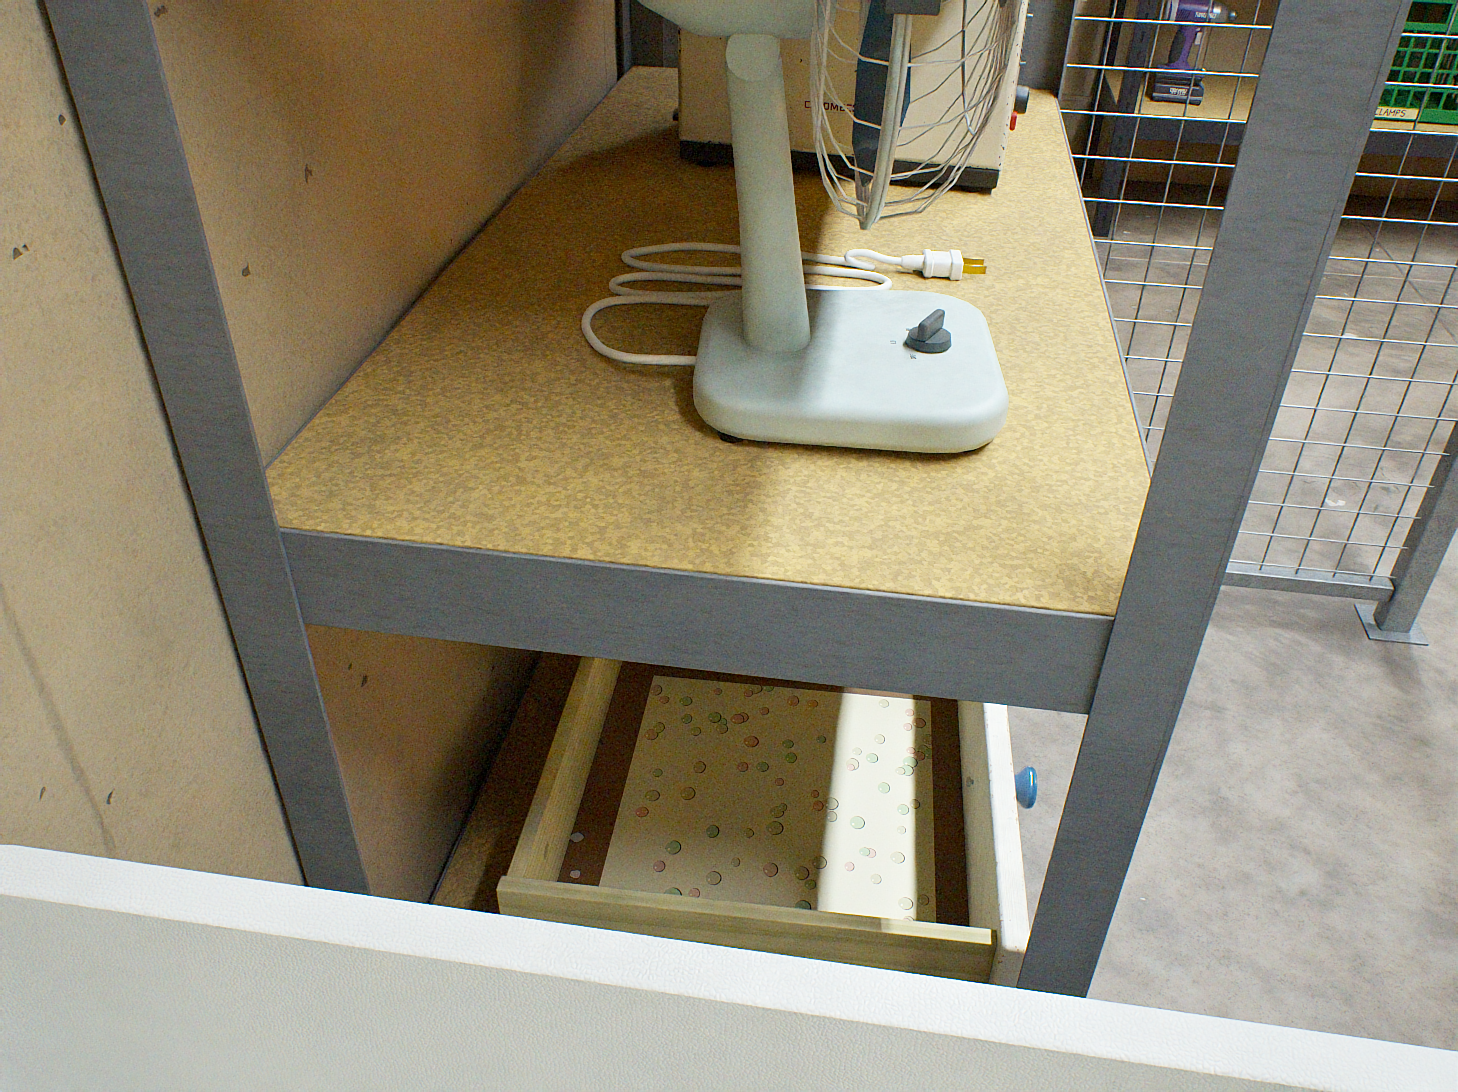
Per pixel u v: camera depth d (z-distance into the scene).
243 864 0.641
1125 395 0.680
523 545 0.548
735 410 0.609
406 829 0.877
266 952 0.237
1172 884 1.317
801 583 0.530
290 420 0.641
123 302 0.492
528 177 1.000
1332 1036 0.219
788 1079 0.234
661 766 1.018
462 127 0.842
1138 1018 0.221
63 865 0.245
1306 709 1.553
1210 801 1.418
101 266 0.476
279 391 0.626
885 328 0.677
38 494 0.454
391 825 0.846
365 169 0.698
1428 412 2.228
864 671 0.551
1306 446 2.115
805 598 0.532
